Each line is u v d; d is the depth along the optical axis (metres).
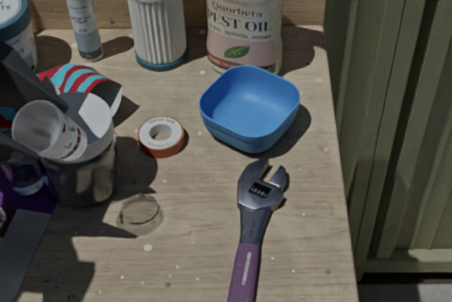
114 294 0.670
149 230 0.717
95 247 0.706
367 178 1.352
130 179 0.762
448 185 1.421
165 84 0.858
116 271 0.687
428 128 1.287
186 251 0.699
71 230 0.720
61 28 0.931
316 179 0.754
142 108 0.832
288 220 0.720
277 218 0.722
